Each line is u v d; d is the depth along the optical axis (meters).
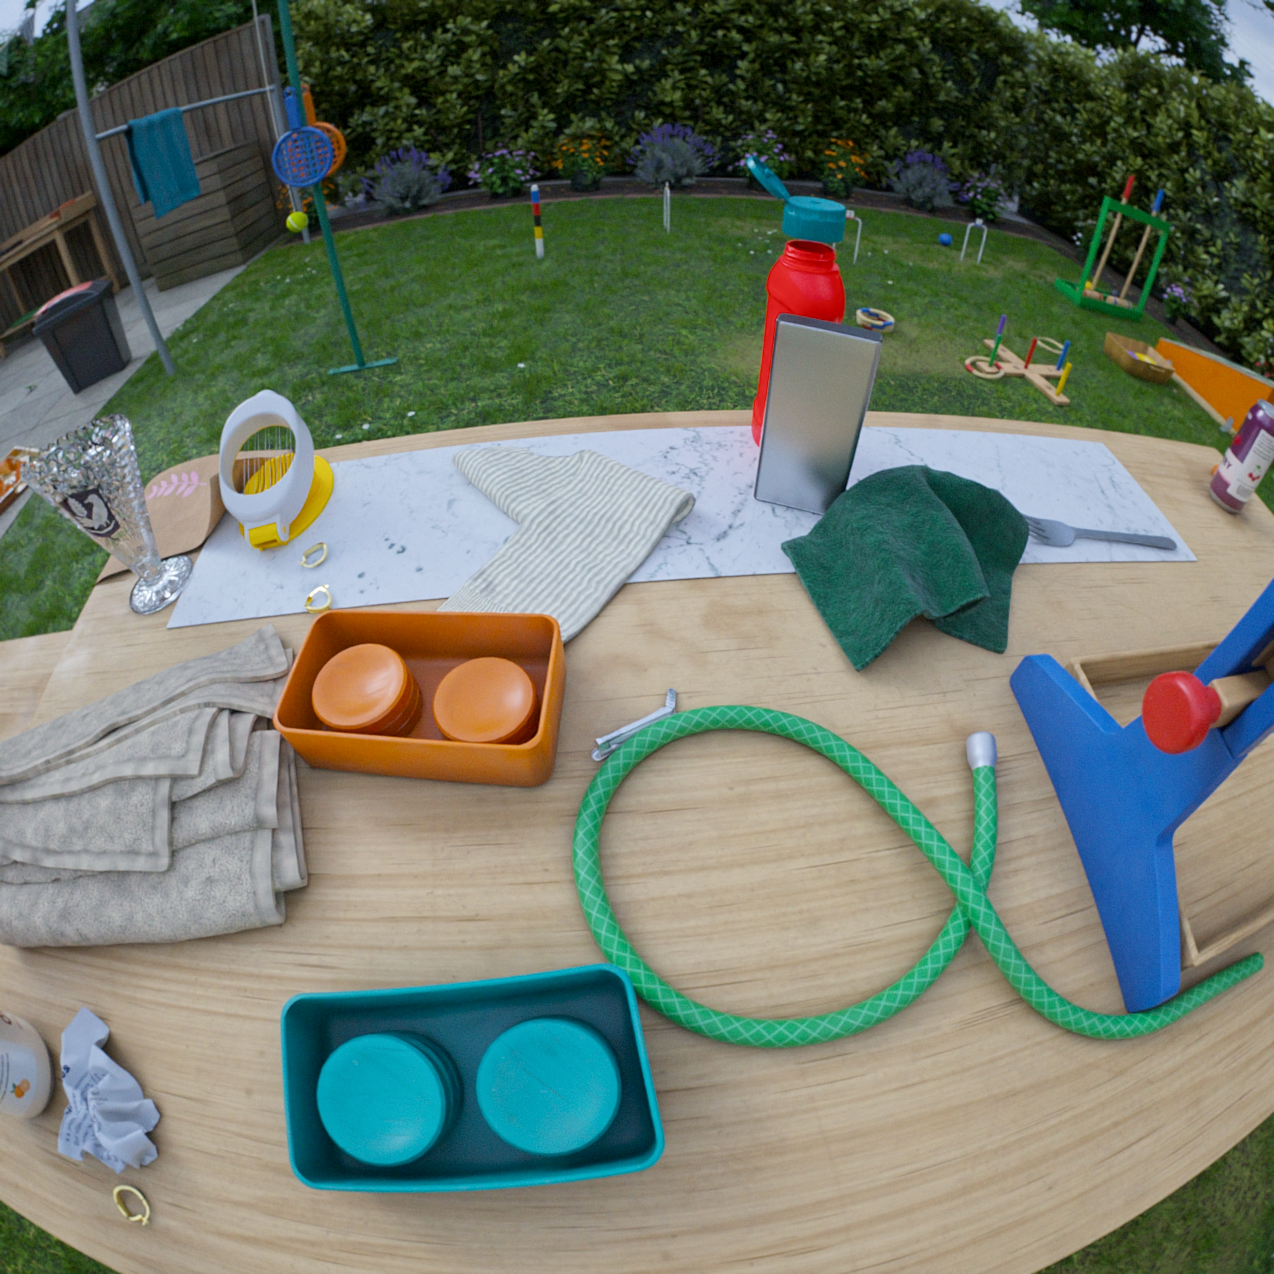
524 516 0.442
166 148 1.689
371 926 0.279
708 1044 0.245
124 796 0.268
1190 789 0.205
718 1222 0.194
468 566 0.427
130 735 0.297
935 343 2.004
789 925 0.278
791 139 3.726
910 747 0.334
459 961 0.270
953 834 0.301
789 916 0.281
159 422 1.853
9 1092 0.161
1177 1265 0.356
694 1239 0.189
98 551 1.408
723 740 0.342
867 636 0.364
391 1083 0.205
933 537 0.370
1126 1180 0.169
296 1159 0.175
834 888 0.288
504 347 1.939
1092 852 0.273
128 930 0.250
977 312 2.271
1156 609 0.396
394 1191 0.170
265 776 0.298
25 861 0.243
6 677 0.605
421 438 0.535
